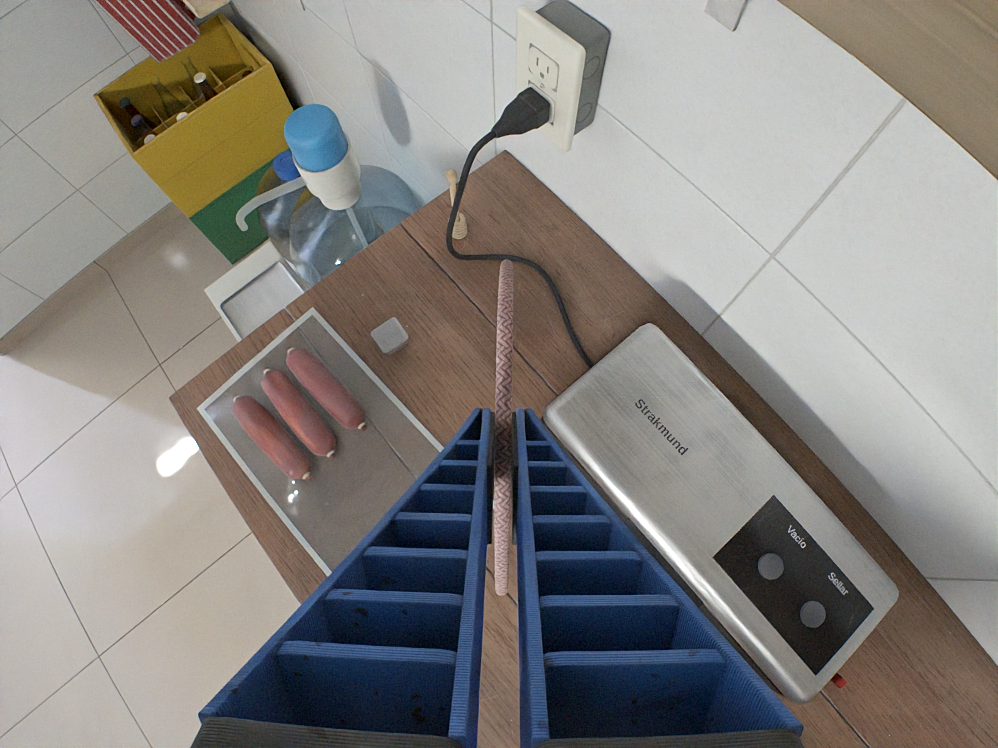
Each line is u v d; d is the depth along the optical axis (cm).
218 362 58.5
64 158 129.7
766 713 5.2
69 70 113.8
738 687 5.7
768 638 41.5
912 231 29.1
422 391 56.6
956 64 6.5
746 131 35.0
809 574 42.7
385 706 6.3
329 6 78.6
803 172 33.3
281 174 116.3
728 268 46.6
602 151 50.4
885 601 41.7
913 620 47.6
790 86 29.8
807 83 28.7
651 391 48.0
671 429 46.9
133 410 152.1
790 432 53.9
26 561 139.4
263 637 132.4
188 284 163.9
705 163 40.4
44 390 155.3
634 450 46.5
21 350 159.9
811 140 31.2
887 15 6.8
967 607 45.3
